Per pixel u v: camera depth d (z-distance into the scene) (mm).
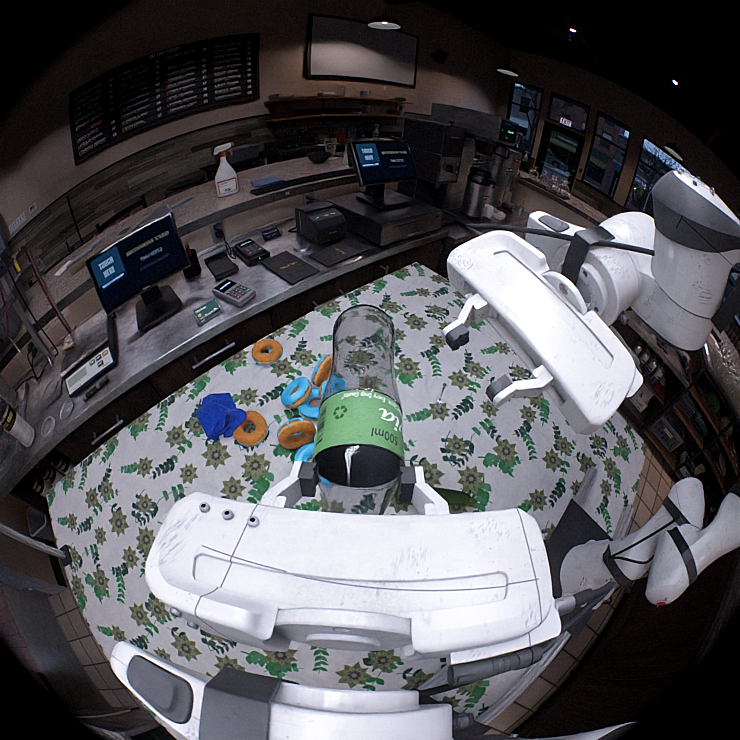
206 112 2025
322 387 730
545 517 598
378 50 2302
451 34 2270
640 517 1161
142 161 1956
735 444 676
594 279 180
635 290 173
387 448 184
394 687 353
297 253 1117
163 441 690
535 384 186
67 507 496
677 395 1216
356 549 117
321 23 1549
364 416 196
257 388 816
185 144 2185
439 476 679
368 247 1146
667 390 1327
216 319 866
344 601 95
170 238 773
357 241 1177
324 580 104
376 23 1502
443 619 83
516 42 2352
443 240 1469
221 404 754
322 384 738
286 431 642
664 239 118
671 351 1191
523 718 453
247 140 2676
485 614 82
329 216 1114
